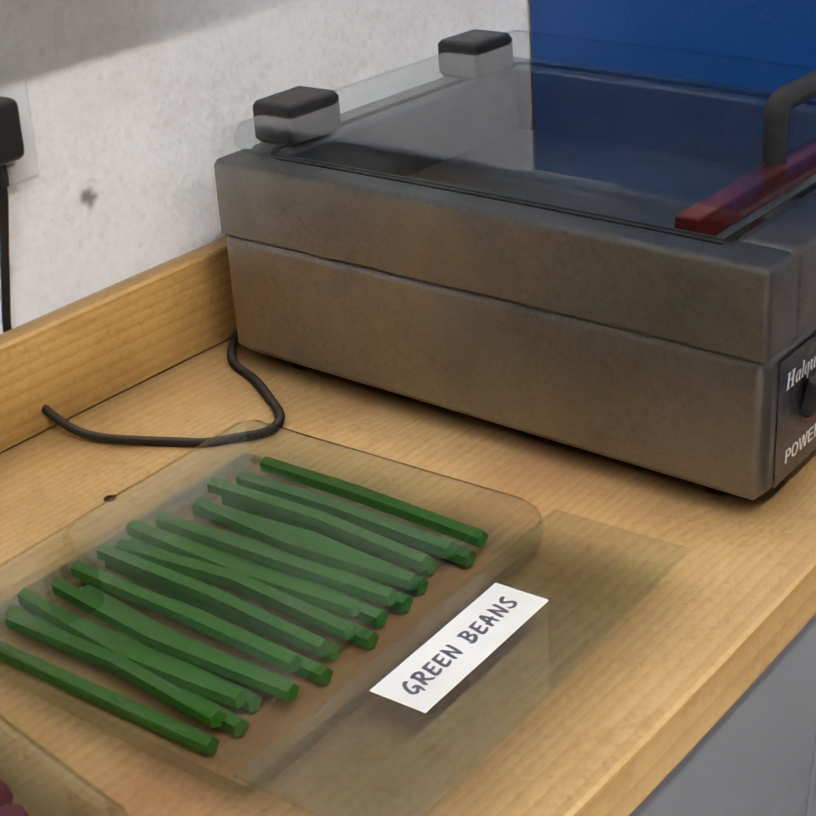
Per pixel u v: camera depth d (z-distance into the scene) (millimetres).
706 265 739
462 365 875
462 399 886
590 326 805
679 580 743
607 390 812
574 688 668
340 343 936
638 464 825
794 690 913
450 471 862
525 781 612
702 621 709
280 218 927
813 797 1011
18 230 912
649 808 773
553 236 795
